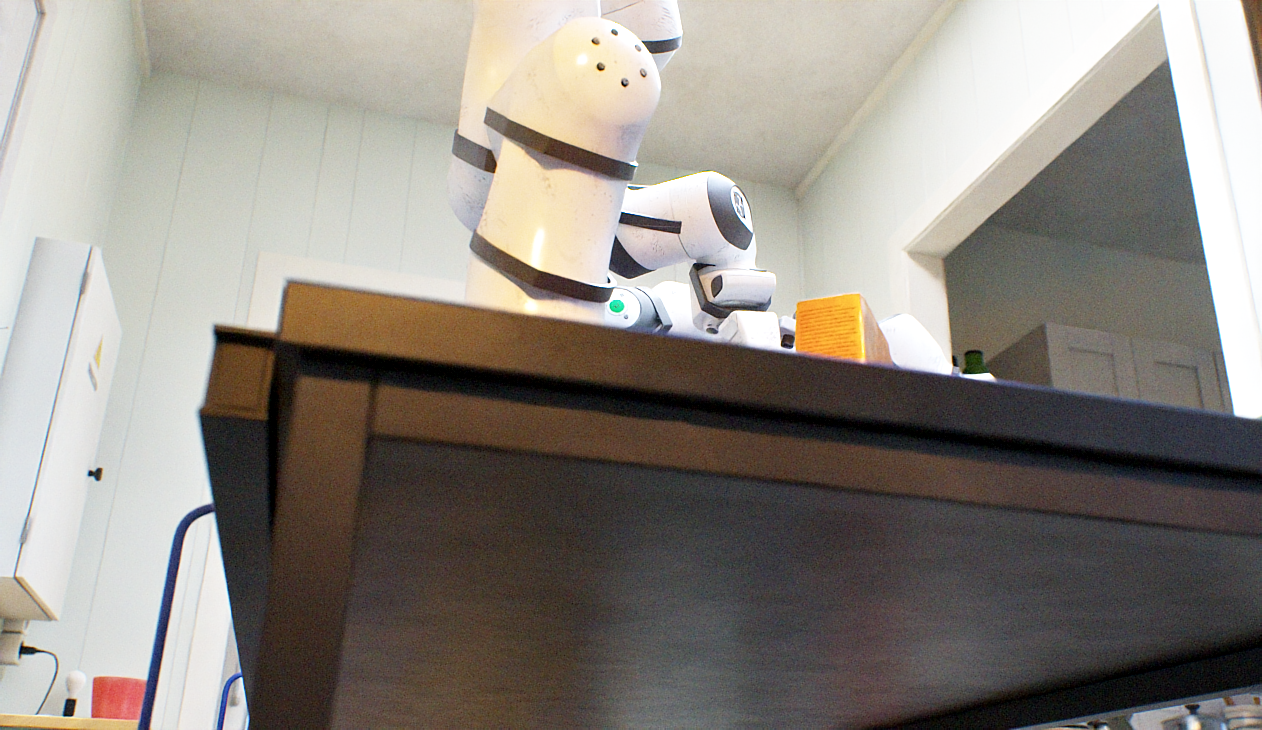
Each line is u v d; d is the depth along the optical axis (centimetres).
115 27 288.5
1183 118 205.9
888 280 311.9
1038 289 396.0
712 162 368.1
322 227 328.6
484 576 86.0
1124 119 342.8
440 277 333.4
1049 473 58.1
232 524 68.1
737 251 139.6
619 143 89.4
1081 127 252.0
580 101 86.8
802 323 89.5
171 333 305.3
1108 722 316.1
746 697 141.3
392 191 339.1
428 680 134.2
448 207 342.5
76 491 256.3
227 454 56.4
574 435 51.7
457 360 50.3
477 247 89.5
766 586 87.0
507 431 50.8
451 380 51.0
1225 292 190.5
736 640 107.2
